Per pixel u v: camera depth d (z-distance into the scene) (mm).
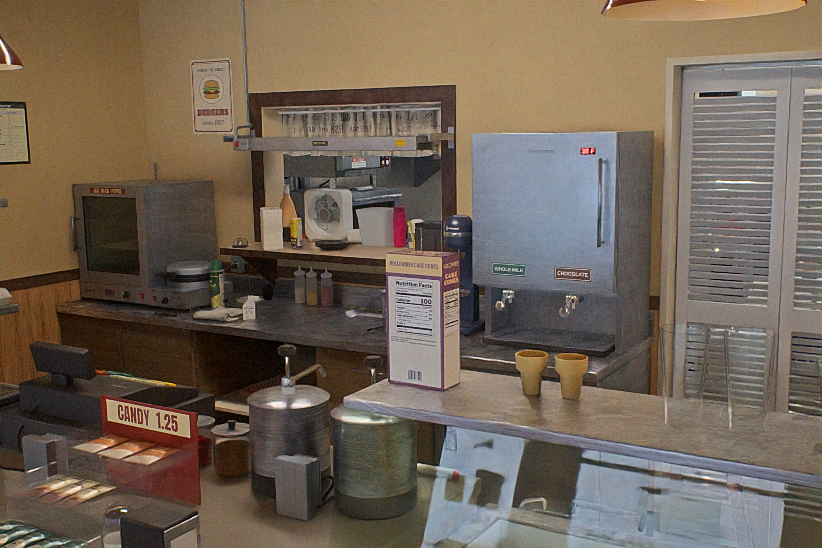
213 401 2740
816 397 3786
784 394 3833
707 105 3829
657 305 3939
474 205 3773
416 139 4174
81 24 4918
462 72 4261
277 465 2122
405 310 1812
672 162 3848
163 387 2595
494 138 3685
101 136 5081
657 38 3788
